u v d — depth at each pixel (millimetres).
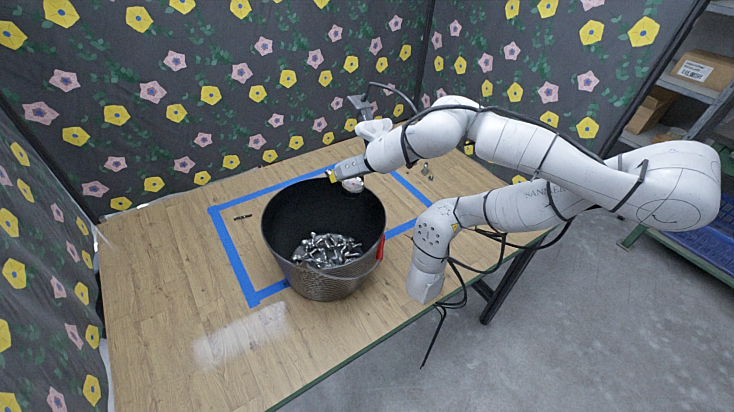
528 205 567
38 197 840
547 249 2131
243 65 1100
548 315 1802
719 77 1776
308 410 1443
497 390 1525
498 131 487
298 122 1341
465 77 1338
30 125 894
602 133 991
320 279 811
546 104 1098
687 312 1842
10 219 687
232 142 1240
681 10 758
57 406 580
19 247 666
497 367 1598
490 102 1279
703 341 1725
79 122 943
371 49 1325
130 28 877
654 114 2089
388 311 933
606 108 957
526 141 473
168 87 1015
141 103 999
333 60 1269
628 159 473
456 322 1755
